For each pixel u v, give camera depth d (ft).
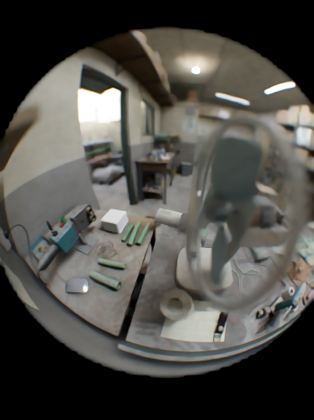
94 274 1.004
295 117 3.122
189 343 0.429
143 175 7.503
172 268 1.099
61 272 0.958
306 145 2.977
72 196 2.272
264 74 2.070
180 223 1.732
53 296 0.694
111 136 15.690
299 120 2.831
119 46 0.925
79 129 1.992
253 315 0.522
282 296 0.537
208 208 0.552
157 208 6.738
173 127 9.937
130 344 0.369
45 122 1.029
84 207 1.416
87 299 0.786
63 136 1.614
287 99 2.976
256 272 0.934
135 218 2.085
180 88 7.950
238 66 2.611
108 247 1.477
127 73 2.696
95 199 3.210
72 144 1.943
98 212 2.181
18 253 0.723
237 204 0.591
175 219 1.649
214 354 0.240
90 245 1.417
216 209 0.522
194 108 8.422
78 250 1.335
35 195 1.247
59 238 0.922
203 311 0.683
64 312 0.498
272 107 5.869
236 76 3.823
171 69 4.621
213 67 3.619
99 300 0.819
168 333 0.523
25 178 0.971
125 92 3.419
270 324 0.335
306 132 2.619
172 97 8.198
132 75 3.062
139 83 3.900
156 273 1.043
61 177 1.857
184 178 11.391
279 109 5.365
